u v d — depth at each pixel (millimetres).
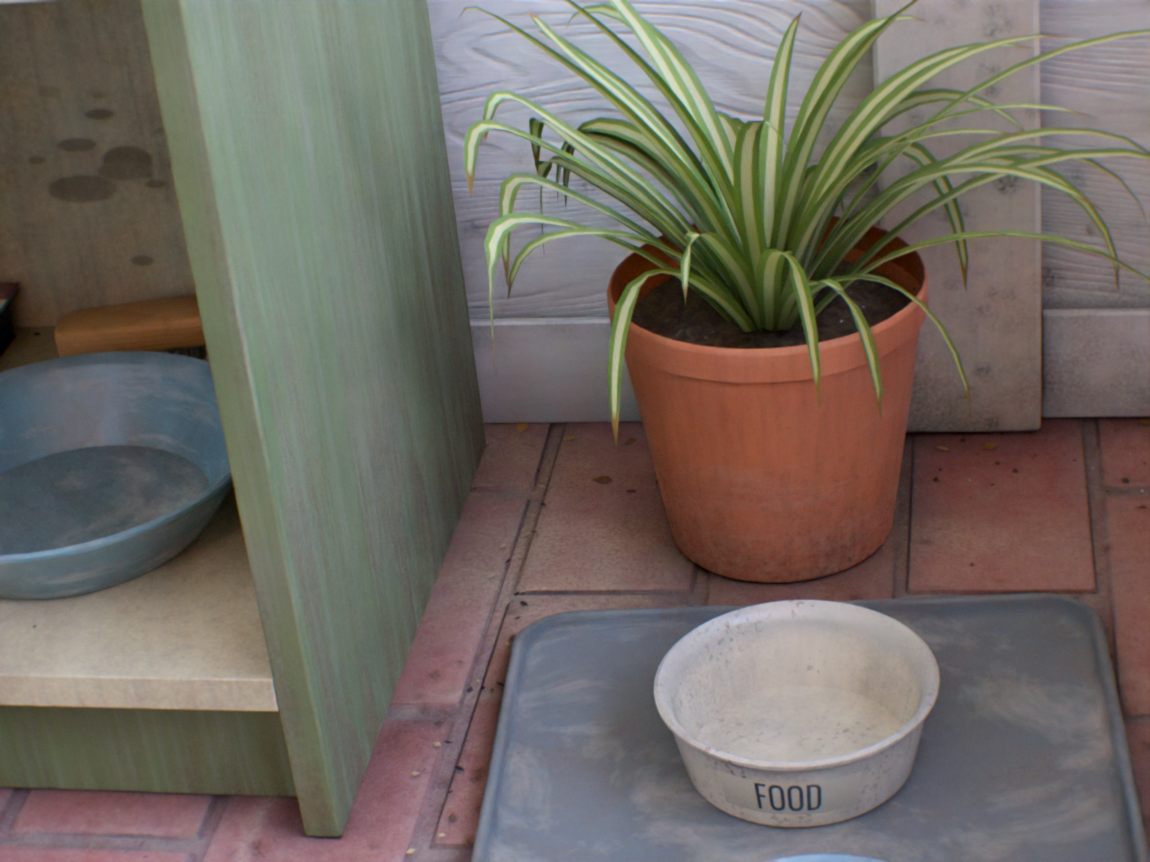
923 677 1033
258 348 933
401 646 1157
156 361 1200
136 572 1082
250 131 923
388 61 1140
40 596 1074
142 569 1083
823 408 1125
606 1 1241
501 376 1364
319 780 1029
